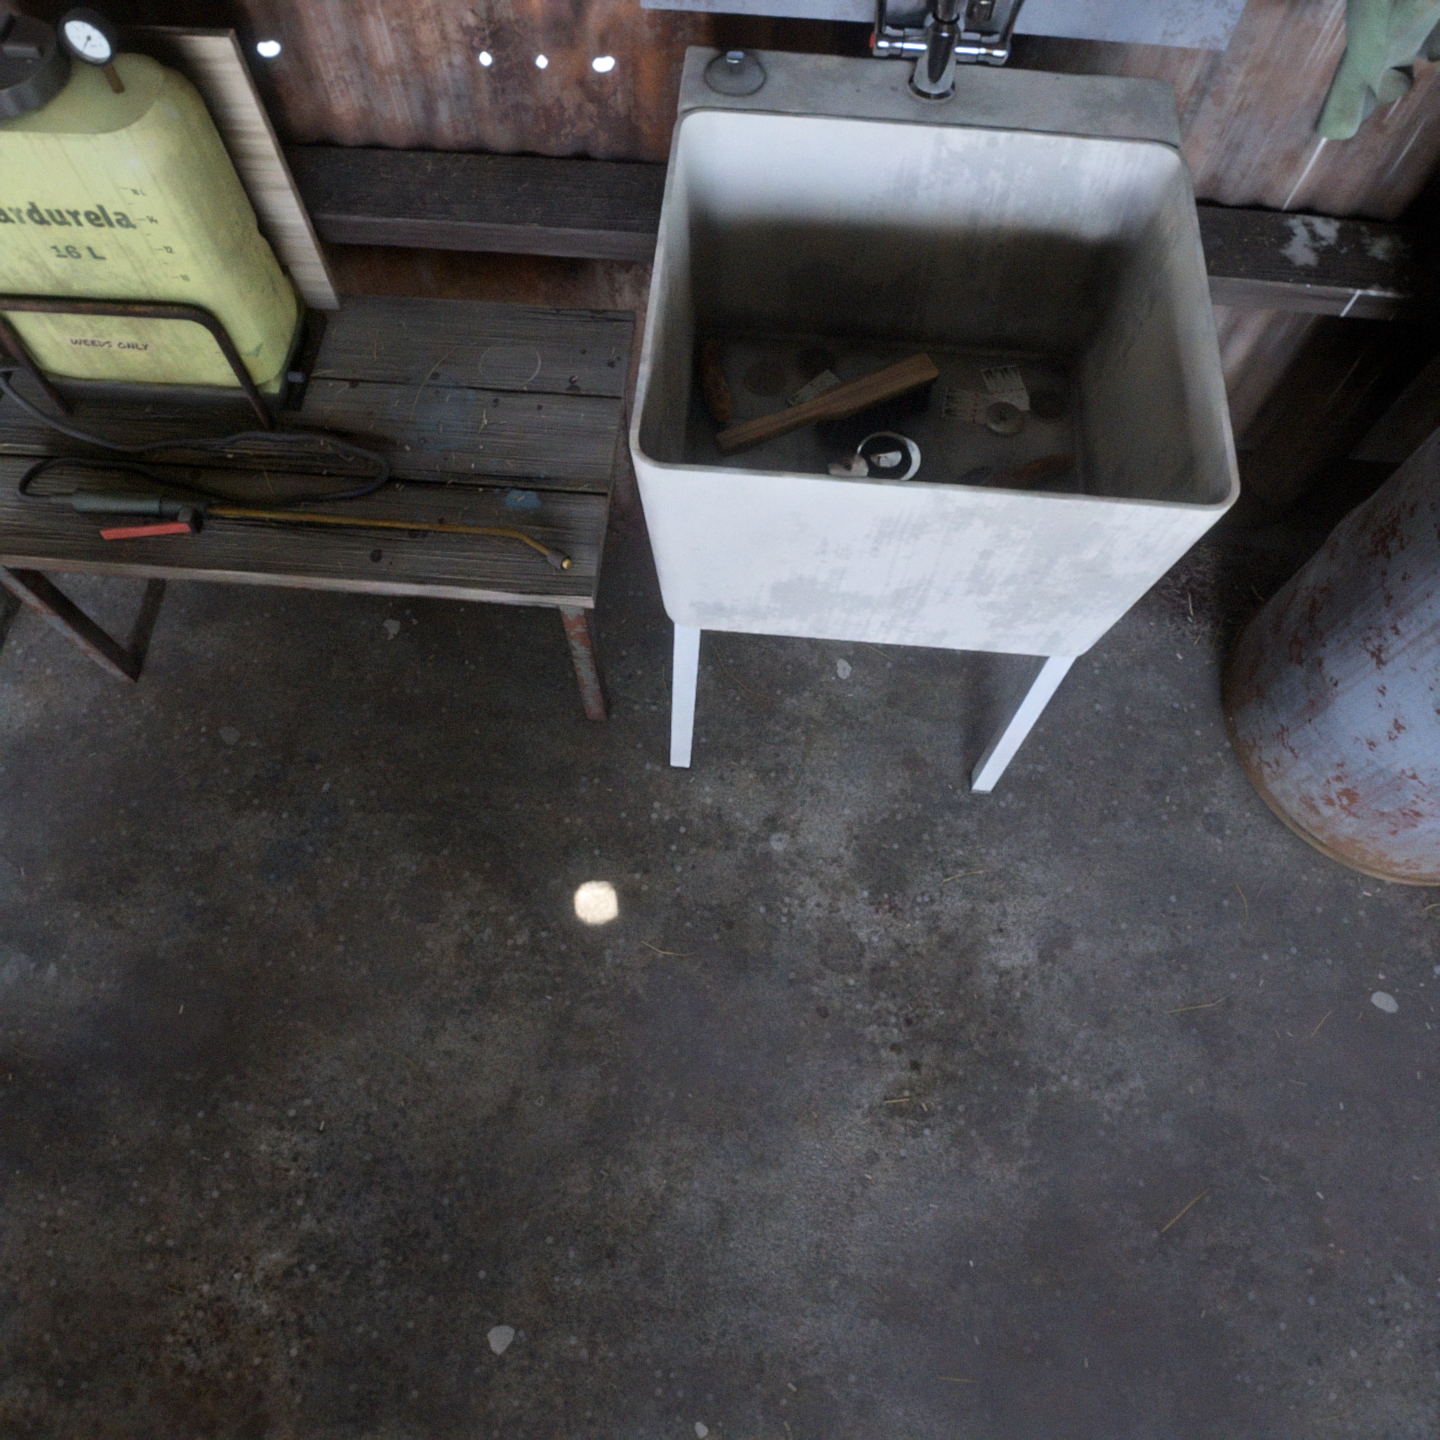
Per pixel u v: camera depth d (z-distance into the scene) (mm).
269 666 1809
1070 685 1813
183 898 1646
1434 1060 1568
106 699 1781
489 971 1608
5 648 1818
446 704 1785
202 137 1162
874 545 1036
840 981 1608
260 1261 1443
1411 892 1672
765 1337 1415
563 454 1445
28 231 1177
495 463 1437
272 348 1386
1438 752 1380
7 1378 1379
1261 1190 1494
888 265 1291
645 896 1657
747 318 1384
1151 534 974
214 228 1210
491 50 1363
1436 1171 1505
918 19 1126
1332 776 1569
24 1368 1384
